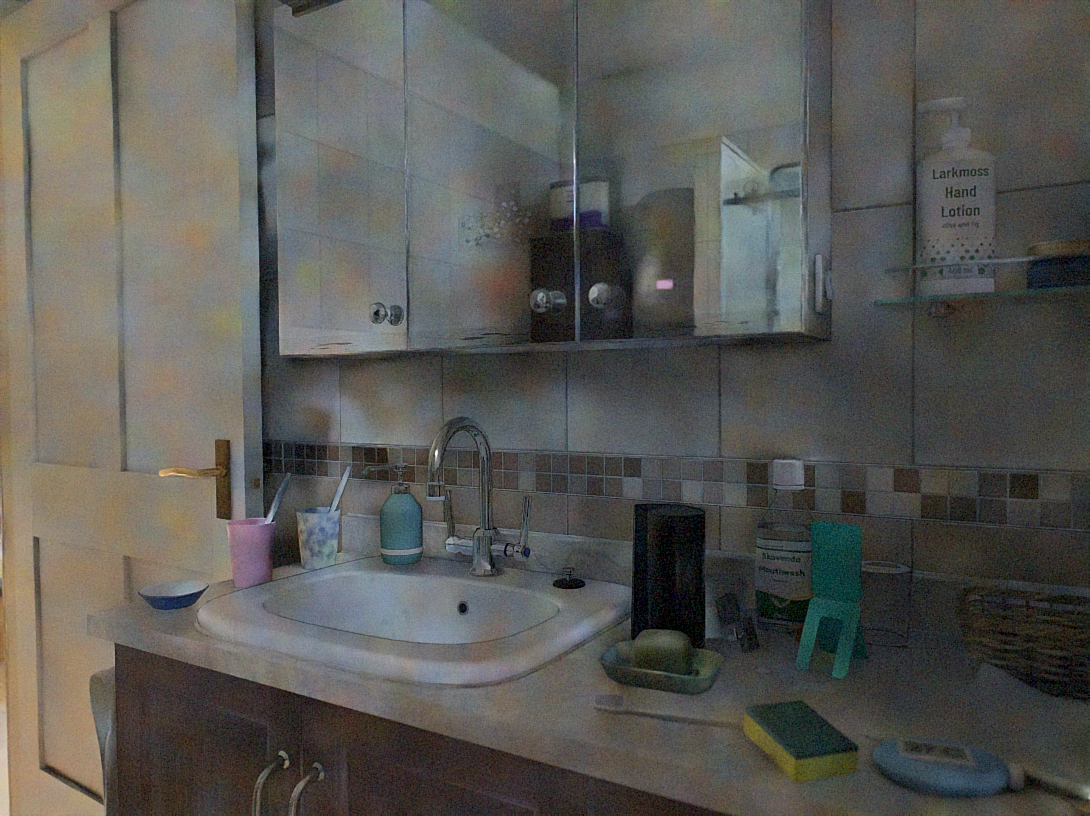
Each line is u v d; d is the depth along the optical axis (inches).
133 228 65.34
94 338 69.46
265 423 64.58
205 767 39.83
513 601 44.61
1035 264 33.46
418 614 48.14
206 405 60.19
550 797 29.07
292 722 36.28
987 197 34.23
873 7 39.79
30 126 75.15
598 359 48.47
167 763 41.51
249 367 57.12
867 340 40.39
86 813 71.60
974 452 38.02
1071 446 35.98
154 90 63.00
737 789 24.33
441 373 54.94
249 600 42.56
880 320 40.05
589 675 33.34
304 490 62.43
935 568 39.05
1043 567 36.68
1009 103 36.86
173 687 40.98
